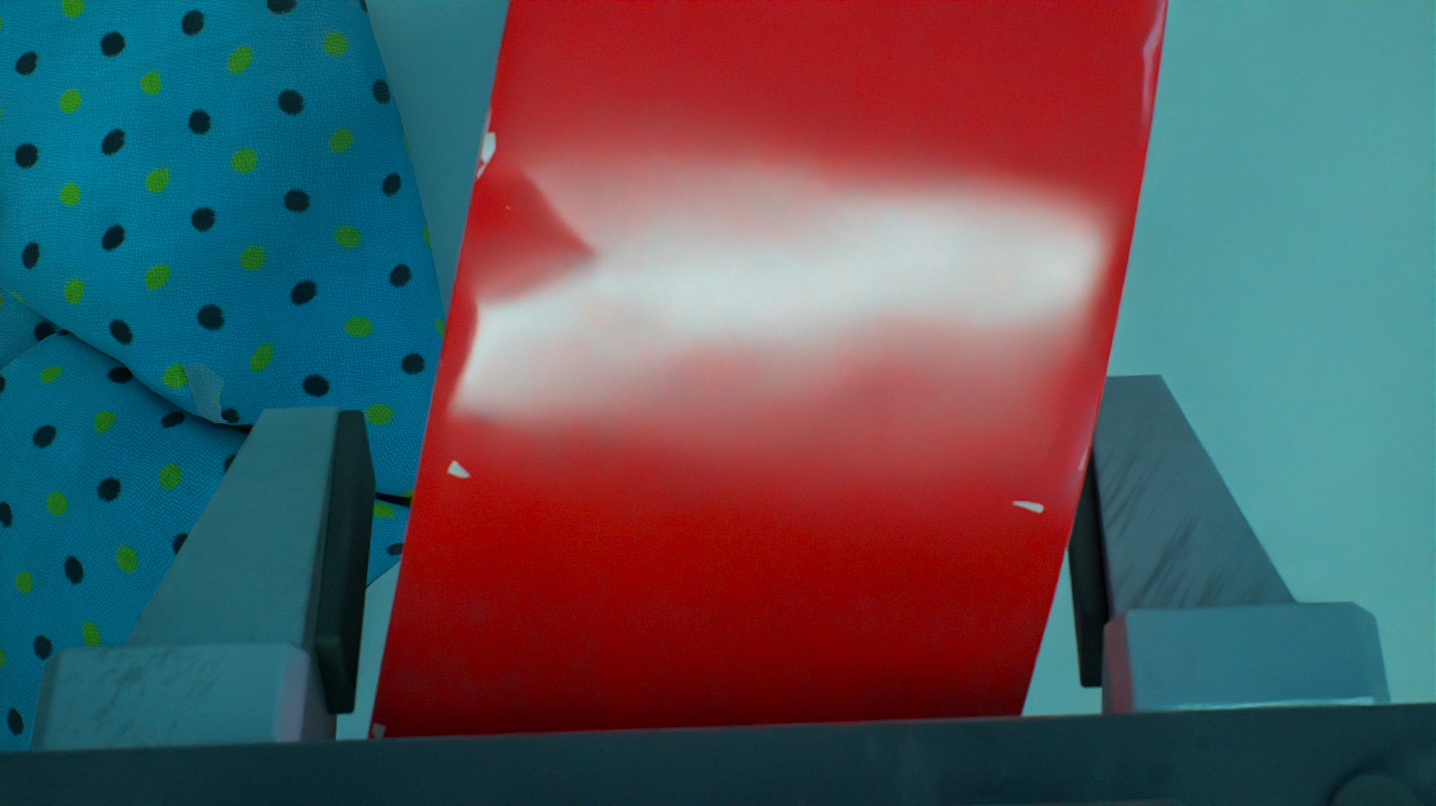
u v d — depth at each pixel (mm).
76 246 528
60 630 530
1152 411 274
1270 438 500
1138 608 255
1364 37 497
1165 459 269
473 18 537
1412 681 493
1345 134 498
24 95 537
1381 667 248
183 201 523
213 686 251
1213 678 247
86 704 251
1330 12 499
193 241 521
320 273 516
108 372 531
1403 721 232
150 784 234
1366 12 497
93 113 532
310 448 276
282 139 521
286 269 516
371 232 520
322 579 268
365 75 525
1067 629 508
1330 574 497
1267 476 500
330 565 269
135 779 234
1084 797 229
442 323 522
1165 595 256
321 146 521
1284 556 499
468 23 537
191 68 526
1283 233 500
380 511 507
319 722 259
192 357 518
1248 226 501
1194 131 504
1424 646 493
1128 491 266
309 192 520
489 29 536
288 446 277
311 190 520
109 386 528
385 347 512
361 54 525
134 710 250
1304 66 500
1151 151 506
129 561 520
